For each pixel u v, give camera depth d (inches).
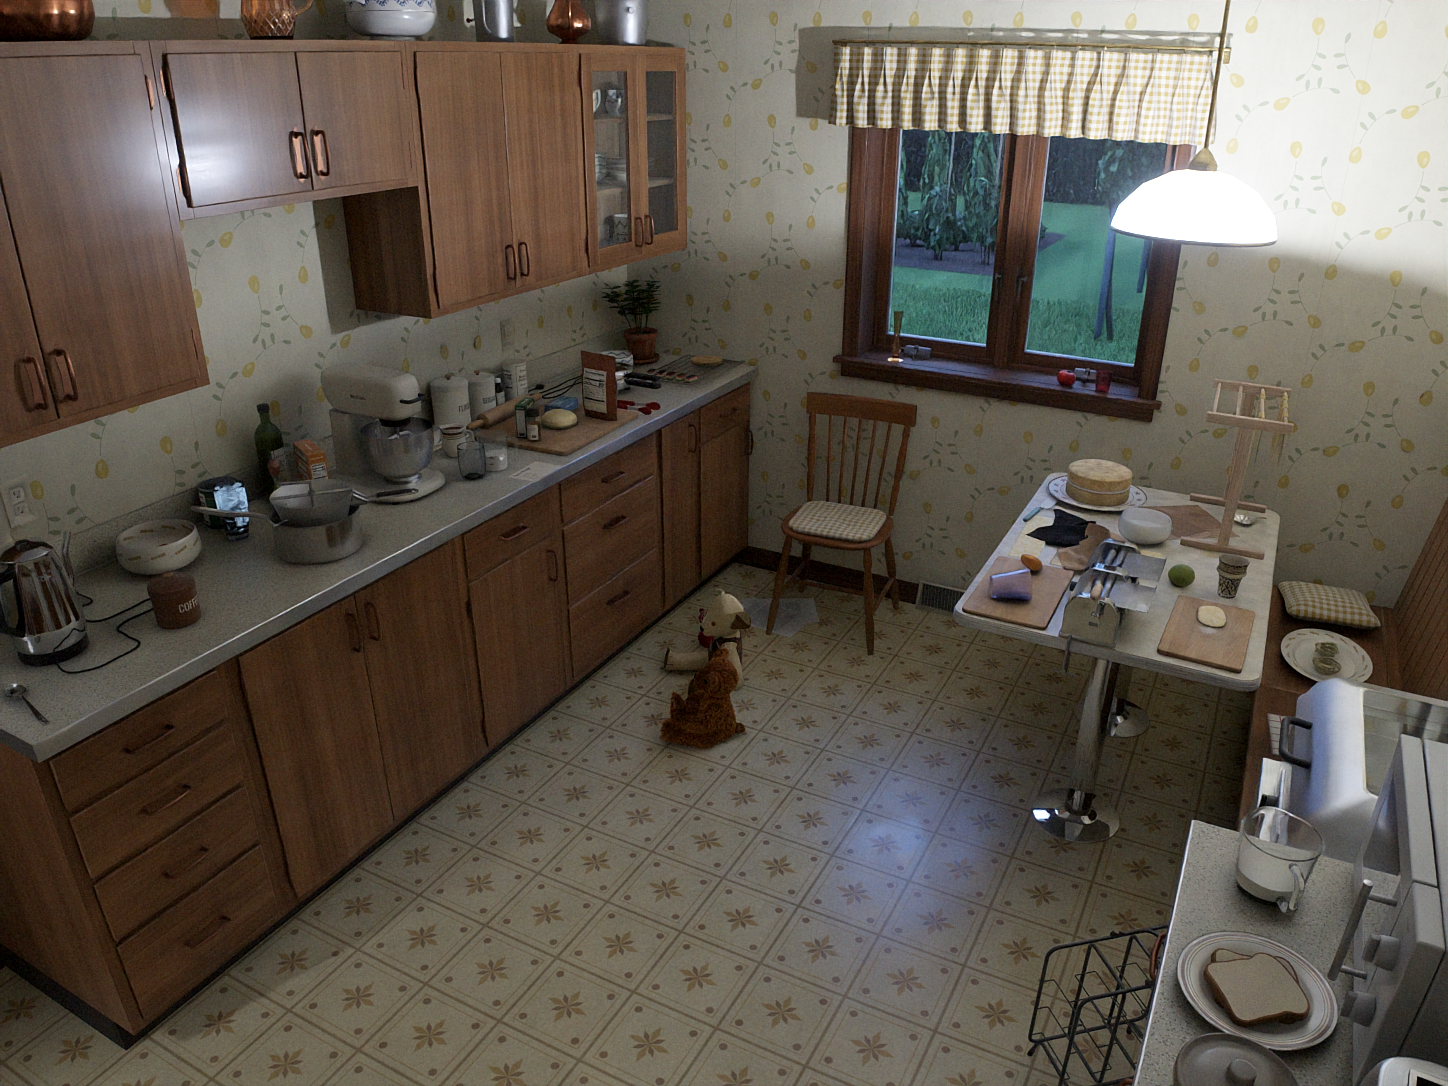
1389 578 136.01
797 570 168.15
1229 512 118.51
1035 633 103.44
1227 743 135.97
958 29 135.34
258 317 112.37
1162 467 145.05
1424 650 114.57
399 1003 97.19
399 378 112.52
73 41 77.15
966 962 102.45
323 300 119.78
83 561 99.26
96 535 99.94
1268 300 130.46
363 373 113.94
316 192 101.09
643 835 119.68
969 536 163.18
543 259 134.08
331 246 119.04
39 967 93.87
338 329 122.71
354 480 118.18
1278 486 138.53
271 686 94.28
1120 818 122.36
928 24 136.84
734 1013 96.80
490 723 125.69
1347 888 61.43
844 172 150.21
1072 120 129.24
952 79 134.57
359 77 101.91
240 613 92.34
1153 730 138.80
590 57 133.28
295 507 105.10
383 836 117.46
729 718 135.22
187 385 93.19
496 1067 90.97
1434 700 77.15
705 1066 91.42
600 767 131.25
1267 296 130.34
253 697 92.65
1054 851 117.22
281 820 98.58
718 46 151.51
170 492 107.29
